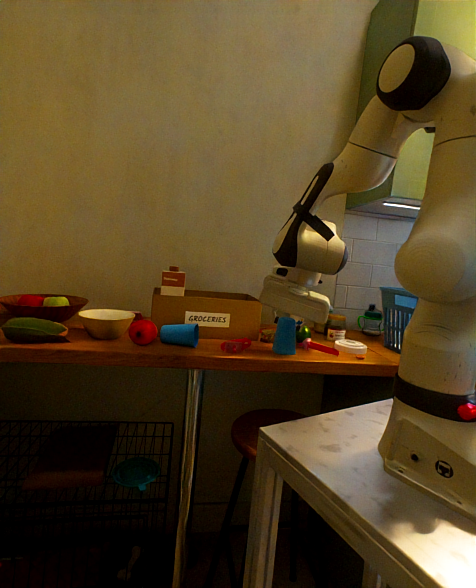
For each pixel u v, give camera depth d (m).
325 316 0.934
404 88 0.537
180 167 1.275
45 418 1.285
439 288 0.458
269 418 1.091
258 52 1.280
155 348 0.894
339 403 1.294
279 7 1.276
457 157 0.498
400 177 1.076
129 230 1.268
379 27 1.243
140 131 1.241
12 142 1.179
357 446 0.599
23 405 1.268
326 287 1.413
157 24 1.216
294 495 1.154
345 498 0.461
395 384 0.572
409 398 0.538
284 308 0.961
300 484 0.534
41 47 1.166
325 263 0.801
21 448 1.282
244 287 1.358
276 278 0.964
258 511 0.623
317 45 1.312
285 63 1.299
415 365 0.537
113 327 0.905
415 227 0.522
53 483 0.905
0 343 0.812
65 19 1.170
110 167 1.236
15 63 1.159
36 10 1.155
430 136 1.087
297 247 0.780
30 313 0.968
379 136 0.658
